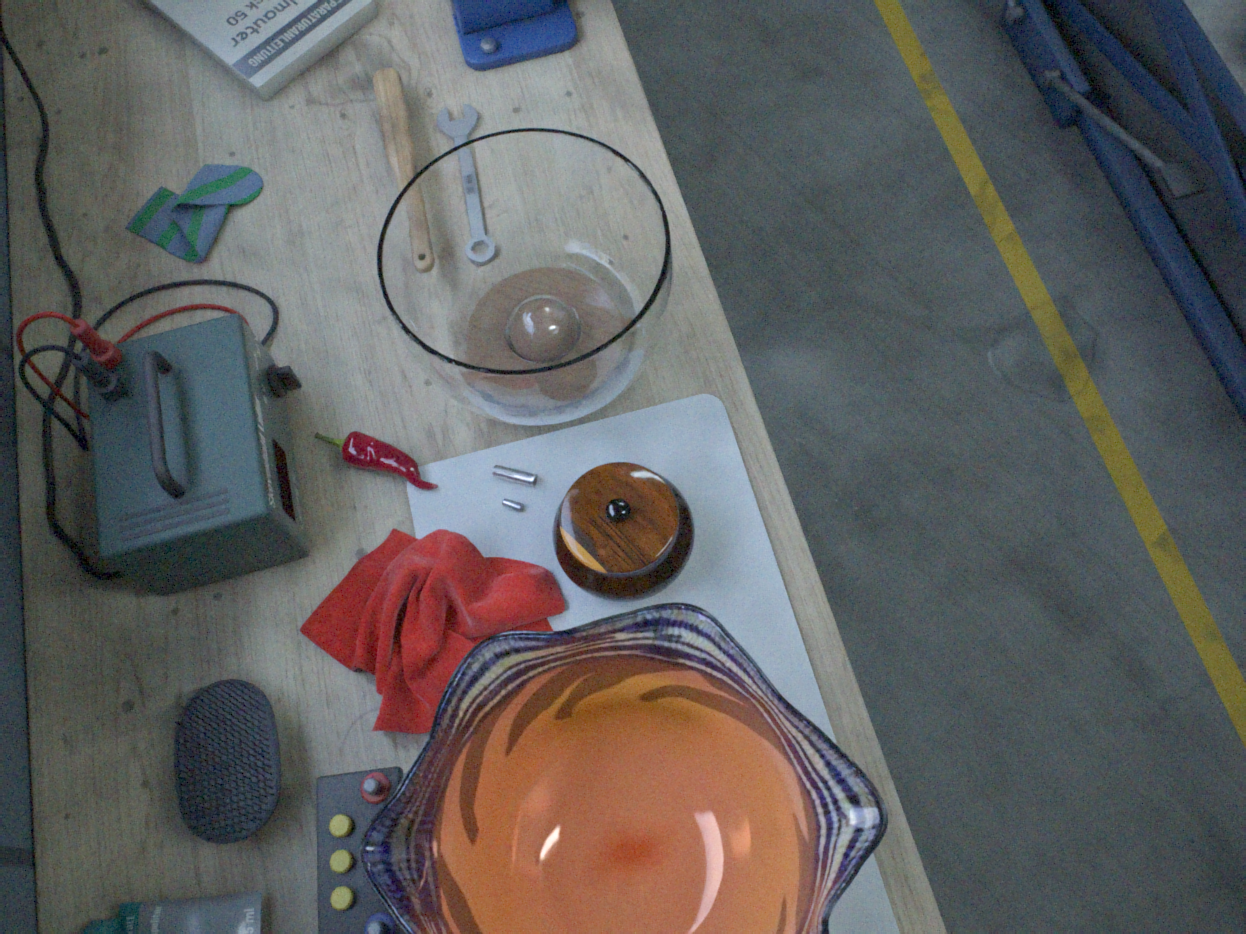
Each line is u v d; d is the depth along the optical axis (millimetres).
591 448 993
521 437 1005
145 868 870
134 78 1211
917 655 1803
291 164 1149
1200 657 1774
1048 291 2065
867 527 1897
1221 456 1912
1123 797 1695
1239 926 1613
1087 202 2141
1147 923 1622
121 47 1231
